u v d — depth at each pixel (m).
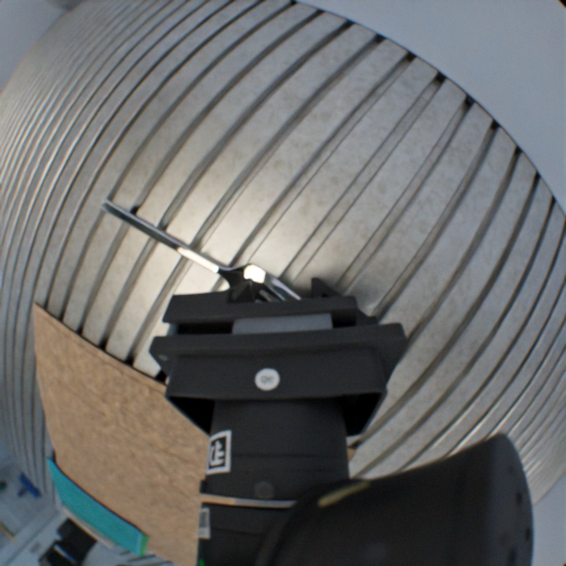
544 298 0.148
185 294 0.119
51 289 0.208
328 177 0.162
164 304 0.198
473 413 0.167
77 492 0.241
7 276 0.213
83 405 0.207
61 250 0.196
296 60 0.154
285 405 0.080
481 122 0.140
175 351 0.095
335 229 0.166
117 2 0.156
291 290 0.173
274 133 0.163
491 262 0.154
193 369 0.090
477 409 0.167
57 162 0.186
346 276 0.180
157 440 0.198
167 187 0.175
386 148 0.166
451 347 0.167
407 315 0.166
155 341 0.098
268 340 0.093
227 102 0.163
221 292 0.117
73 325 0.200
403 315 0.167
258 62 0.167
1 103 0.199
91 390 0.202
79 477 0.237
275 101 0.159
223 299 0.113
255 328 0.101
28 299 0.209
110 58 0.166
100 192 0.182
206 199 0.173
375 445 0.180
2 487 0.551
